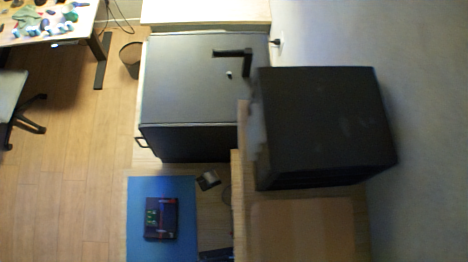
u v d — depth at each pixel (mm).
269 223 507
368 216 606
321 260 483
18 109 2293
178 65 1116
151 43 1155
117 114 2401
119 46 2651
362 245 583
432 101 410
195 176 1305
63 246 2011
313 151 482
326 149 484
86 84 2505
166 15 1641
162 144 1188
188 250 1189
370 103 515
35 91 2484
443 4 354
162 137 1116
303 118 504
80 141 2314
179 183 1293
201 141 1163
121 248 1190
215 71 1107
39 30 1779
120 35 2698
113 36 2695
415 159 456
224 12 1649
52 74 2547
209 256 1175
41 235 2034
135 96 2461
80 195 2156
